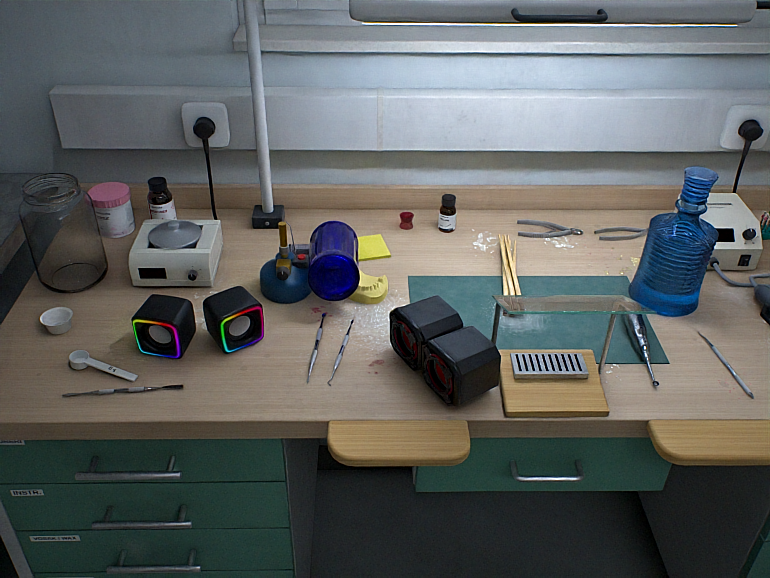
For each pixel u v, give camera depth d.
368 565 1.819
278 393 1.120
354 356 1.190
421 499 1.979
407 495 1.989
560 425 1.091
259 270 1.380
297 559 1.377
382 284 1.312
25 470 1.155
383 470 2.056
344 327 1.249
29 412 1.082
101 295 1.311
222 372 1.156
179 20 1.354
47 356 1.180
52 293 1.314
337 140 1.444
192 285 1.326
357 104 1.403
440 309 1.145
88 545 1.266
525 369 1.126
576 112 1.420
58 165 1.517
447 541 1.877
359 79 1.423
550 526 1.917
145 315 1.141
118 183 1.463
